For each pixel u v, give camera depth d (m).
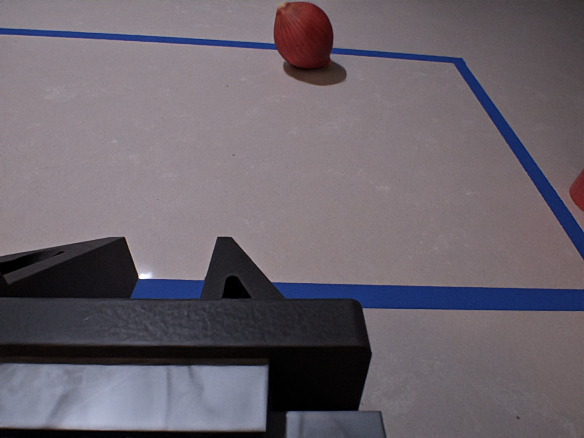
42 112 0.350
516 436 0.198
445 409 0.205
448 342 0.232
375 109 0.402
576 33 0.622
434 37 0.549
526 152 0.374
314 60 0.417
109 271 0.090
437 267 0.269
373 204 0.306
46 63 0.409
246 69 0.436
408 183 0.327
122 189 0.293
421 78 0.459
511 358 0.228
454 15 0.620
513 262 0.278
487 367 0.223
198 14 0.530
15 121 0.338
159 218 0.277
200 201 0.292
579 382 0.221
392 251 0.276
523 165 0.359
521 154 0.371
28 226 0.262
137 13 0.516
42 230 0.261
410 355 0.224
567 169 0.362
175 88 0.396
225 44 0.474
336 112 0.392
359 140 0.363
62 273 0.071
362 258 0.269
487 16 0.633
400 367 0.219
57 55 0.423
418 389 0.211
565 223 0.311
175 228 0.272
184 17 0.519
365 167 0.336
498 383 0.217
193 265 0.253
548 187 0.340
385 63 0.477
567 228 0.307
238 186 0.307
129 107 0.367
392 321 0.238
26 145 0.318
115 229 0.267
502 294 0.258
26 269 0.065
